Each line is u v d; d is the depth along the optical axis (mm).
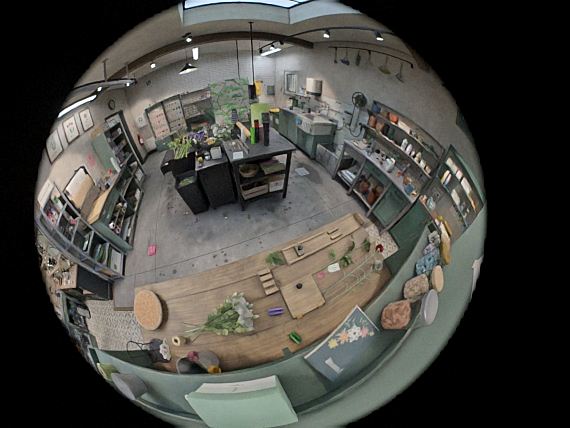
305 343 460
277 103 3864
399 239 1482
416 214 1109
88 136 824
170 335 458
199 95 3138
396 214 1351
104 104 948
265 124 1323
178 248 1735
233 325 483
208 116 2154
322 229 840
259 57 2578
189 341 457
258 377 152
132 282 1355
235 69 2789
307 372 151
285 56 2284
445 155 462
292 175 2569
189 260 1636
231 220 1997
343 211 2034
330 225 855
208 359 346
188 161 1720
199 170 1477
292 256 733
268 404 67
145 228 1938
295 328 516
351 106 1769
